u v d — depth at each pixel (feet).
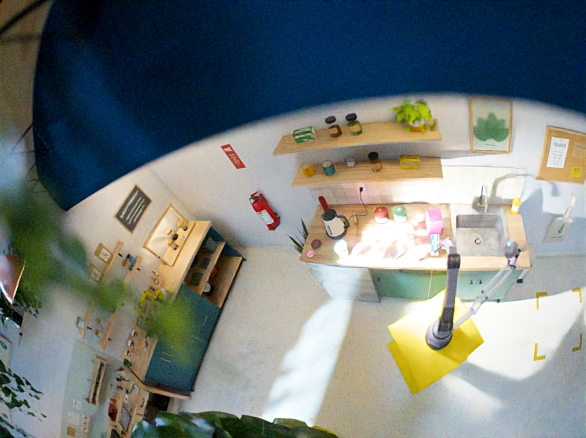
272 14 0.536
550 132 2.578
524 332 4.601
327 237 7.013
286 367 7.972
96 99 1.000
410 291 6.835
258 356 8.659
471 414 4.039
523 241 4.096
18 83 0.524
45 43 0.530
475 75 0.470
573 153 2.361
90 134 1.347
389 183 6.169
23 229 0.368
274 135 6.128
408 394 5.650
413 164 4.906
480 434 3.309
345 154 5.941
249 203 9.153
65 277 0.433
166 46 0.682
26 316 3.637
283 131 5.933
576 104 0.260
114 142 1.353
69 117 1.212
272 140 6.293
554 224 4.049
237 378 0.598
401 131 4.339
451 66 0.492
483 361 5.000
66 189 3.087
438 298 4.850
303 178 6.377
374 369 6.724
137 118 1.093
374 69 0.618
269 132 6.087
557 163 2.932
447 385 5.195
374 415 5.648
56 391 3.719
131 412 5.572
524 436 2.014
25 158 1.885
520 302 5.293
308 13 0.512
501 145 3.742
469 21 0.331
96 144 1.445
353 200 7.204
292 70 0.711
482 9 0.269
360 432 5.401
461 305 4.452
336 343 7.870
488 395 4.127
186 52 0.706
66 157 1.890
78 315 5.937
